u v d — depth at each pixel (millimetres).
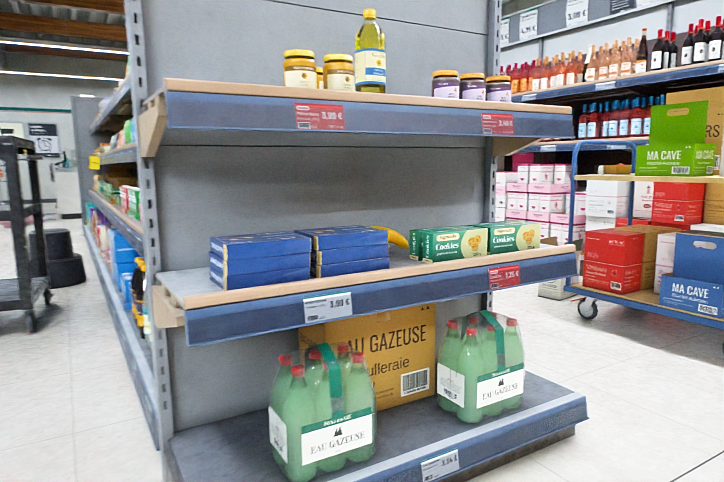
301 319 1137
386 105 1233
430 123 1300
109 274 3551
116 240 3003
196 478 1222
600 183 3754
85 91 13192
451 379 1486
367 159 1641
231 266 1106
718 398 1924
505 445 1447
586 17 4525
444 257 1409
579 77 4187
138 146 1274
